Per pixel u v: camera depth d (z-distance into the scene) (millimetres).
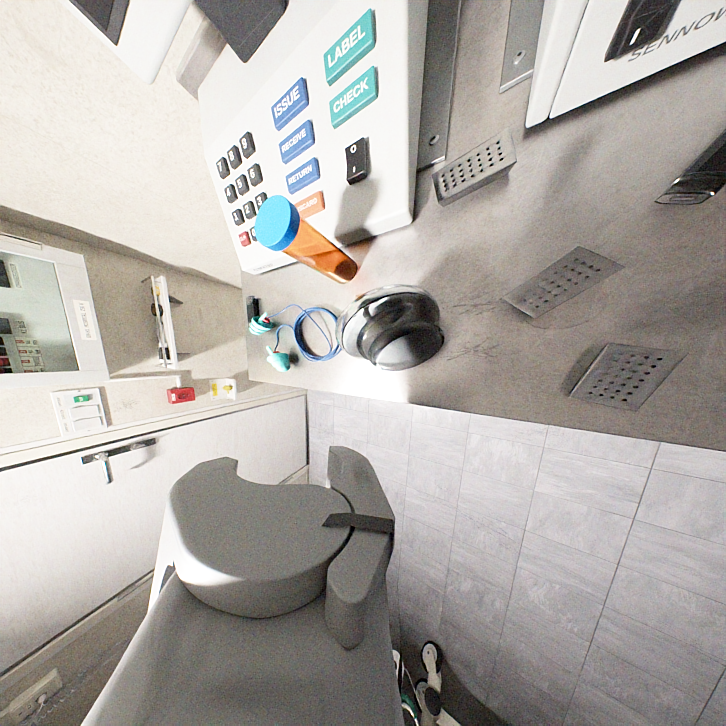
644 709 810
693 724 744
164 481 858
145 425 778
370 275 201
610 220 117
